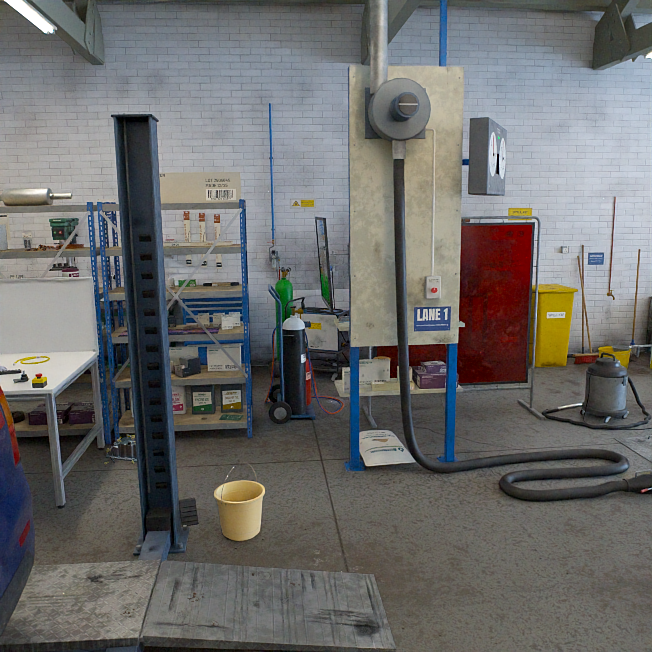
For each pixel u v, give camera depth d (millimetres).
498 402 5925
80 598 2721
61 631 2501
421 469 4437
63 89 6671
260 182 7052
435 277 4204
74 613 2617
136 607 2659
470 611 2855
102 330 5105
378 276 4226
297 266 7262
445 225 4209
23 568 2397
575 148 7337
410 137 3889
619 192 7486
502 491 4070
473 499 3966
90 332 4740
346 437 5080
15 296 4644
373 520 3720
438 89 4045
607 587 3008
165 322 3309
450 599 2948
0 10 6466
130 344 3207
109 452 4723
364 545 3443
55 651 2446
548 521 3666
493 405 5839
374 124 3882
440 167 4137
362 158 4076
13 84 6610
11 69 6581
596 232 7546
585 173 7403
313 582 3013
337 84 6945
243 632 2583
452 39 6979
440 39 4030
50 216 6891
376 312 4269
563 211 7459
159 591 2779
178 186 4801
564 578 3093
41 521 3734
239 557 3337
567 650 2580
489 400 5991
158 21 6644
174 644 2500
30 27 6526
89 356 4591
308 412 5570
